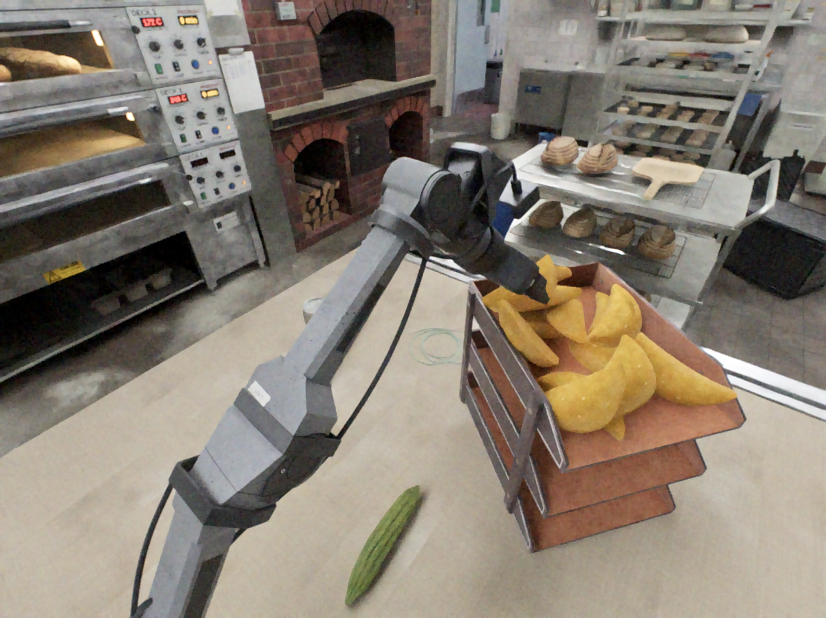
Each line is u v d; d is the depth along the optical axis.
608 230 1.925
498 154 4.950
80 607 0.572
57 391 2.054
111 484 0.716
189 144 2.183
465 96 6.587
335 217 3.379
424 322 1.056
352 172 3.264
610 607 0.564
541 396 0.494
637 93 2.166
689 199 1.593
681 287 1.708
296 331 1.034
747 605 0.564
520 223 2.196
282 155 2.702
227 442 0.358
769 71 3.741
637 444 0.498
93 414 0.836
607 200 1.645
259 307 1.116
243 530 0.384
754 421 0.803
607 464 0.601
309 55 2.595
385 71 3.317
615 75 4.250
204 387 0.890
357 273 0.369
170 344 2.321
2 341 2.104
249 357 0.962
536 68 4.826
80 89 1.725
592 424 0.463
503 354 0.593
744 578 0.590
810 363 2.144
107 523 0.663
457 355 0.959
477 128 5.901
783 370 2.107
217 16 2.096
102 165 1.882
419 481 0.713
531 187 0.483
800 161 3.341
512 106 5.752
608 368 0.467
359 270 0.370
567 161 1.886
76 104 1.765
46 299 2.368
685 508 0.671
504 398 0.701
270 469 0.335
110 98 1.852
